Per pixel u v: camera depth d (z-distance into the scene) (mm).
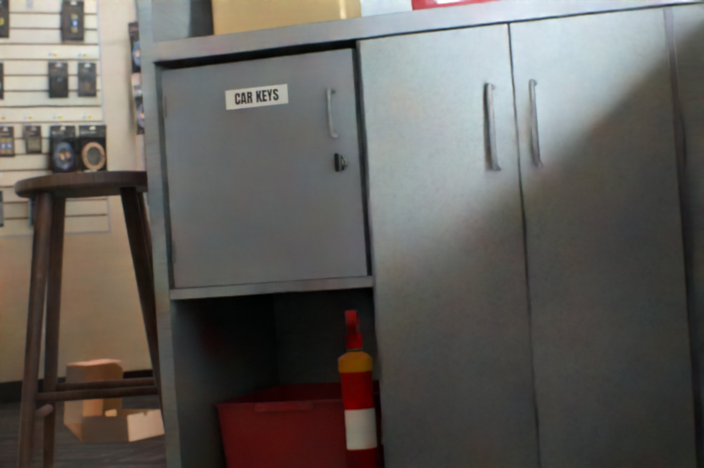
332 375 3035
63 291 6512
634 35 2273
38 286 2770
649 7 2278
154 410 4554
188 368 2588
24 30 6473
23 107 6465
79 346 6533
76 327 6532
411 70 2382
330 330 3037
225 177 2504
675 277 2251
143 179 2808
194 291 2517
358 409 2221
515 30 2331
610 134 2283
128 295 6665
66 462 3958
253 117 2490
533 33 2322
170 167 2535
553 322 2308
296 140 2466
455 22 2361
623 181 2277
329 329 3038
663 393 2254
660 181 2259
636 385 2267
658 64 2261
